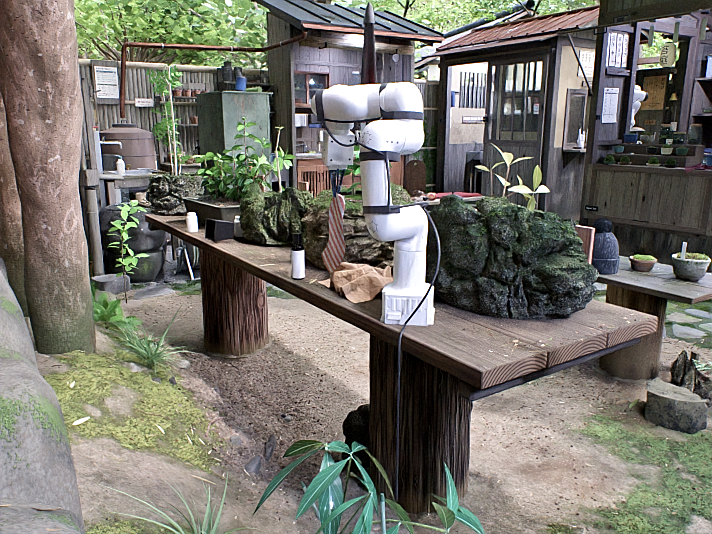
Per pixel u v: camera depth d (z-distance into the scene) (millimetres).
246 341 2996
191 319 3579
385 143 1293
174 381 2124
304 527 1616
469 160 8584
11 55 1517
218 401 2206
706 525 1738
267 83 6506
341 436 2232
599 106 5015
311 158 6641
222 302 2929
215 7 12476
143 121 6143
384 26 6373
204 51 15773
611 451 2135
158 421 1793
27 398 807
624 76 5211
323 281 1799
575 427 2302
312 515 1737
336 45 6348
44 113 1597
